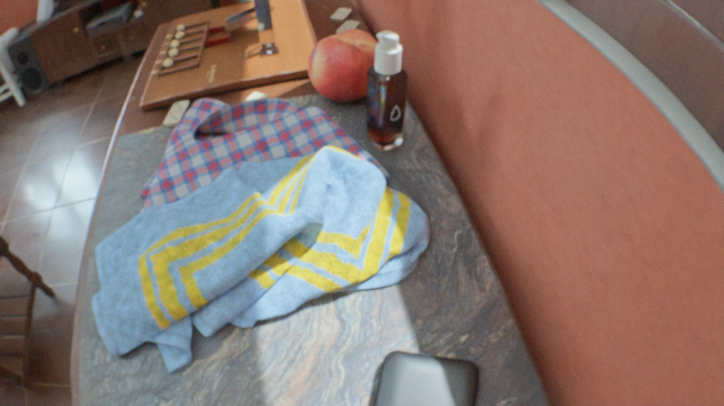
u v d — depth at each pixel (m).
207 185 0.352
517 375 0.252
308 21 0.611
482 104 0.327
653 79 0.159
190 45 0.533
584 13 0.204
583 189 0.214
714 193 0.113
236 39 0.546
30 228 1.283
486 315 0.285
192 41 0.555
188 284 0.268
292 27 0.564
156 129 0.433
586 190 0.211
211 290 0.264
